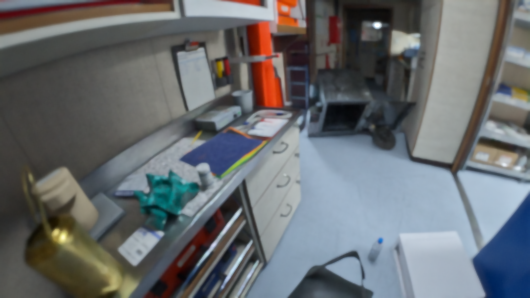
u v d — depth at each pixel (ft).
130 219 1.587
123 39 1.611
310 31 8.304
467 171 5.781
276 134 2.777
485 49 3.607
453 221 4.182
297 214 4.965
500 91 4.417
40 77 1.069
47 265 0.593
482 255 2.877
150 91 2.369
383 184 5.655
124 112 2.078
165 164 2.364
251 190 2.573
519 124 4.926
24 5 0.472
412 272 2.861
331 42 11.065
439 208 4.615
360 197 5.296
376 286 3.239
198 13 1.555
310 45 8.721
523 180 4.696
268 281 3.531
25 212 1.084
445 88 4.742
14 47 0.489
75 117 1.506
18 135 0.985
